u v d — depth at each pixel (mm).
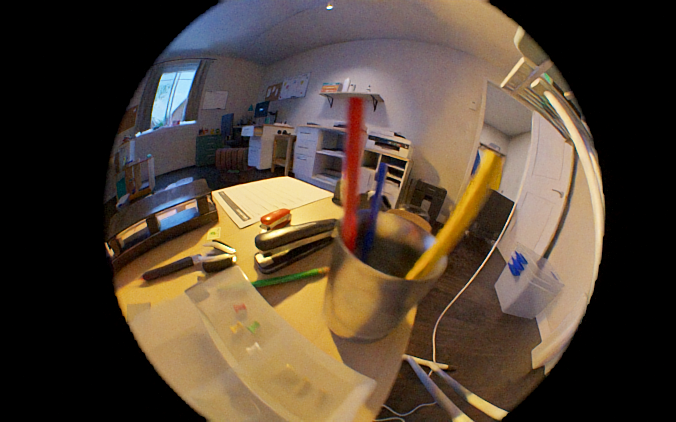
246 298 120
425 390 253
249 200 300
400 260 151
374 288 77
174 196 135
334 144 2044
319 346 101
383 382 76
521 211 1095
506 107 1415
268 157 2048
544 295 424
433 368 301
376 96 1484
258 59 1746
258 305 119
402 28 862
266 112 2122
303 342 101
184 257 109
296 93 2096
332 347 103
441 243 64
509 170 2442
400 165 1799
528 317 437
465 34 493
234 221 221
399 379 312
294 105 2202
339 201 379
